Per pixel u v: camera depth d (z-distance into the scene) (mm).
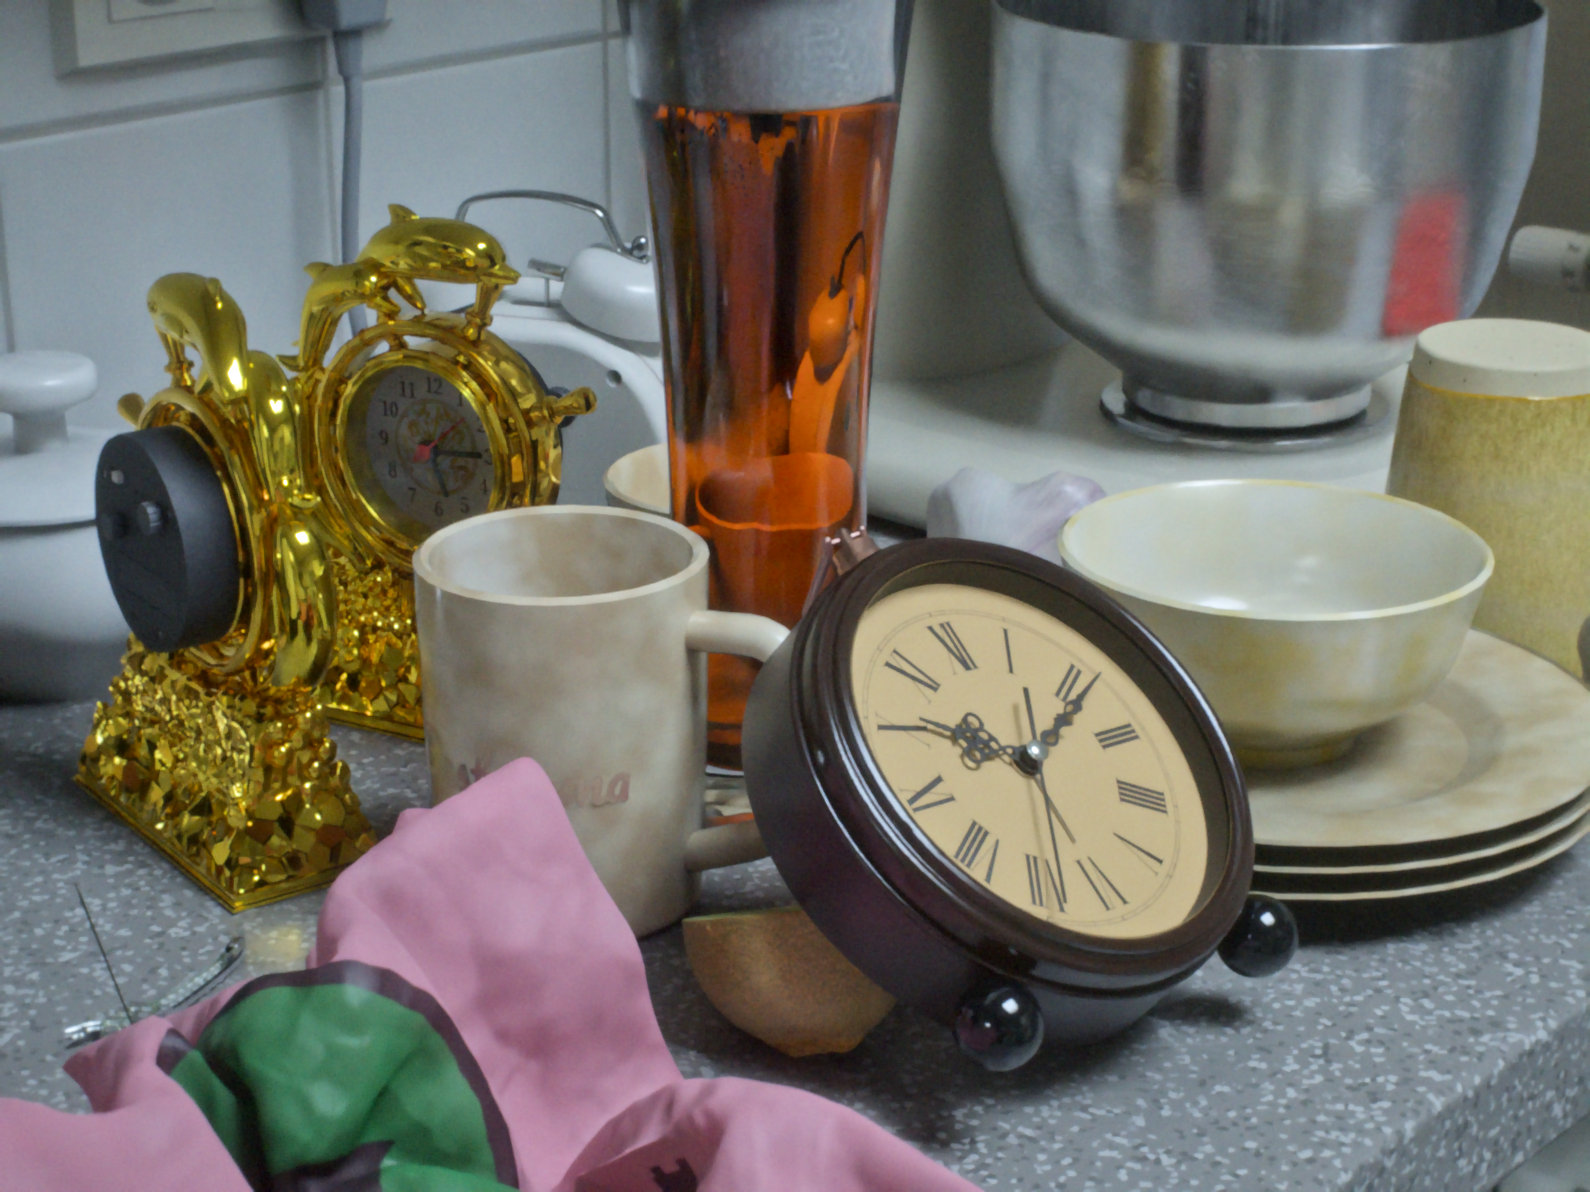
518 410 875
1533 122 1050
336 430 919
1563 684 880
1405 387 948
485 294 873
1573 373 916
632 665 757
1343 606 895
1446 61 998
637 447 1013
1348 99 991
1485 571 826
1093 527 879
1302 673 801
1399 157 1002
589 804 766
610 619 749
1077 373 1179
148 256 1106
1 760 905
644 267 1012
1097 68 1013
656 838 779
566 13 1233
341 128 1159
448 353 888
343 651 923
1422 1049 734
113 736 870
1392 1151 697
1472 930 796
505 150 1226
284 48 1130
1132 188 1018
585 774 762
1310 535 901
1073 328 1079
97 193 1083
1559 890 819
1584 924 799
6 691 949
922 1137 695
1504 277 3436
